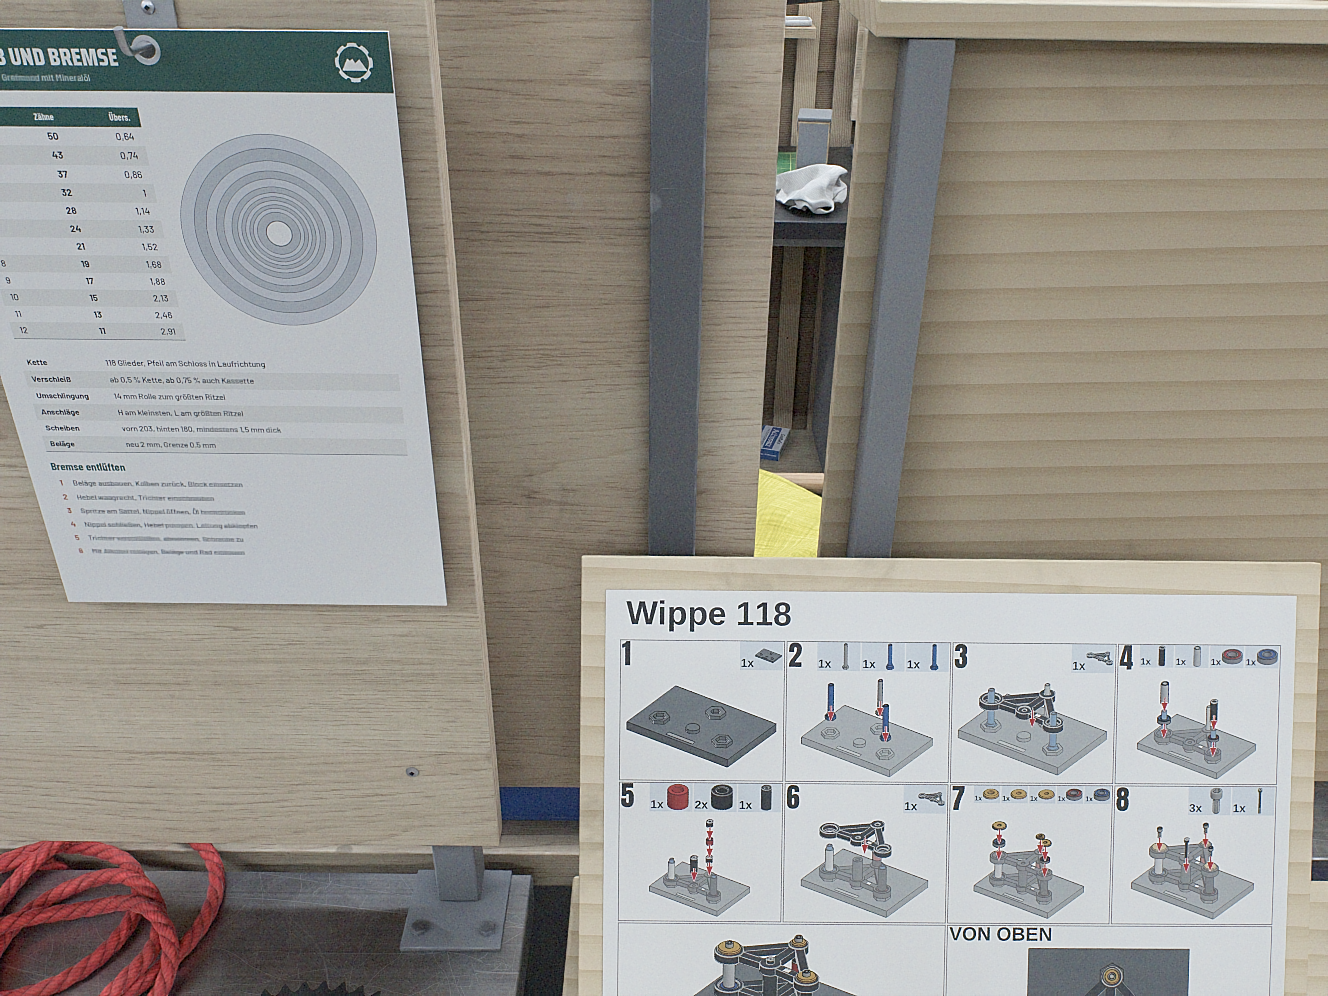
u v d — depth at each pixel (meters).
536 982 1.044
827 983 0.701
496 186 0.636
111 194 0.520
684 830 0.698
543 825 0.895
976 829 0.698
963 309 0.685
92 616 0.653
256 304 0.546
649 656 0.694
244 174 0.515
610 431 0.712
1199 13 0.578
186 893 0.833
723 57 0.602
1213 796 0.698
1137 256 0.669
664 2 0.573
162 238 0.530
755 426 0.710
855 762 0.697
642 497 0.735
